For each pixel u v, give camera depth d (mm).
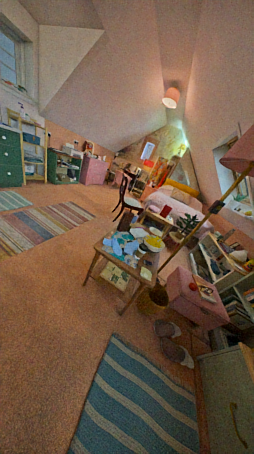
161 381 642
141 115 2728
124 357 673
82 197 2431
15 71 1614
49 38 1414
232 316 918
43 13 1234
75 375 562
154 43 1393
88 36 1236
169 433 510
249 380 517
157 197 2170
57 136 2331
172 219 2038
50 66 1532
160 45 1422
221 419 523
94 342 688
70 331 690
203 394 661
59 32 1342
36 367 540
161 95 2287
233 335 847
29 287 798
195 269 1622
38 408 458
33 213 1446
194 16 1040
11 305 688
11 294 730
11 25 1293
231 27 758
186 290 864
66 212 1736
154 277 656
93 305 851
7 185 1702
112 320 815
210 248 1796
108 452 429
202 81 1375
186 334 914
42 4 1139
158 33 1302
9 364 519
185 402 605
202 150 2164
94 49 1286
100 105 2088
